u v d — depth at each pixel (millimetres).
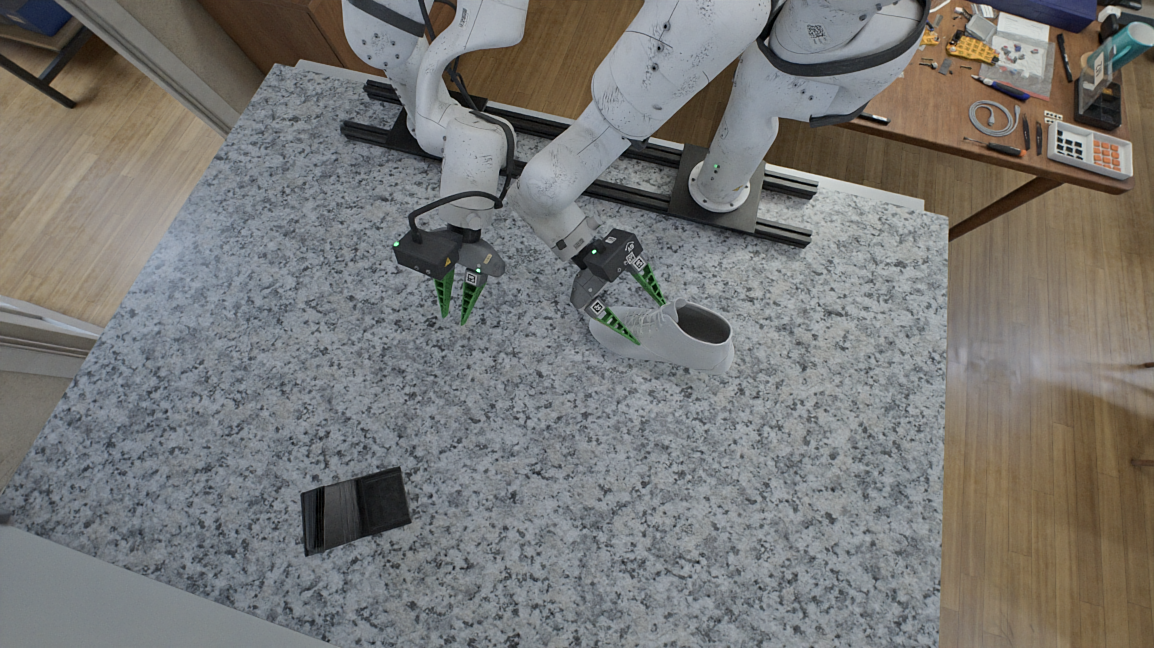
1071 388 1584
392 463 712
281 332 781
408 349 771
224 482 702
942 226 847
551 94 2008
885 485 700
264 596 652
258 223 850
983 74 1091
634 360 765
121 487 700
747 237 840
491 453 717
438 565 665
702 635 637
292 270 819
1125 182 992
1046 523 1444
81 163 1896
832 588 655
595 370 759
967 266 1737
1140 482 1482
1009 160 1012
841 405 740
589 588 656
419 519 686
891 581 658
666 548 673
